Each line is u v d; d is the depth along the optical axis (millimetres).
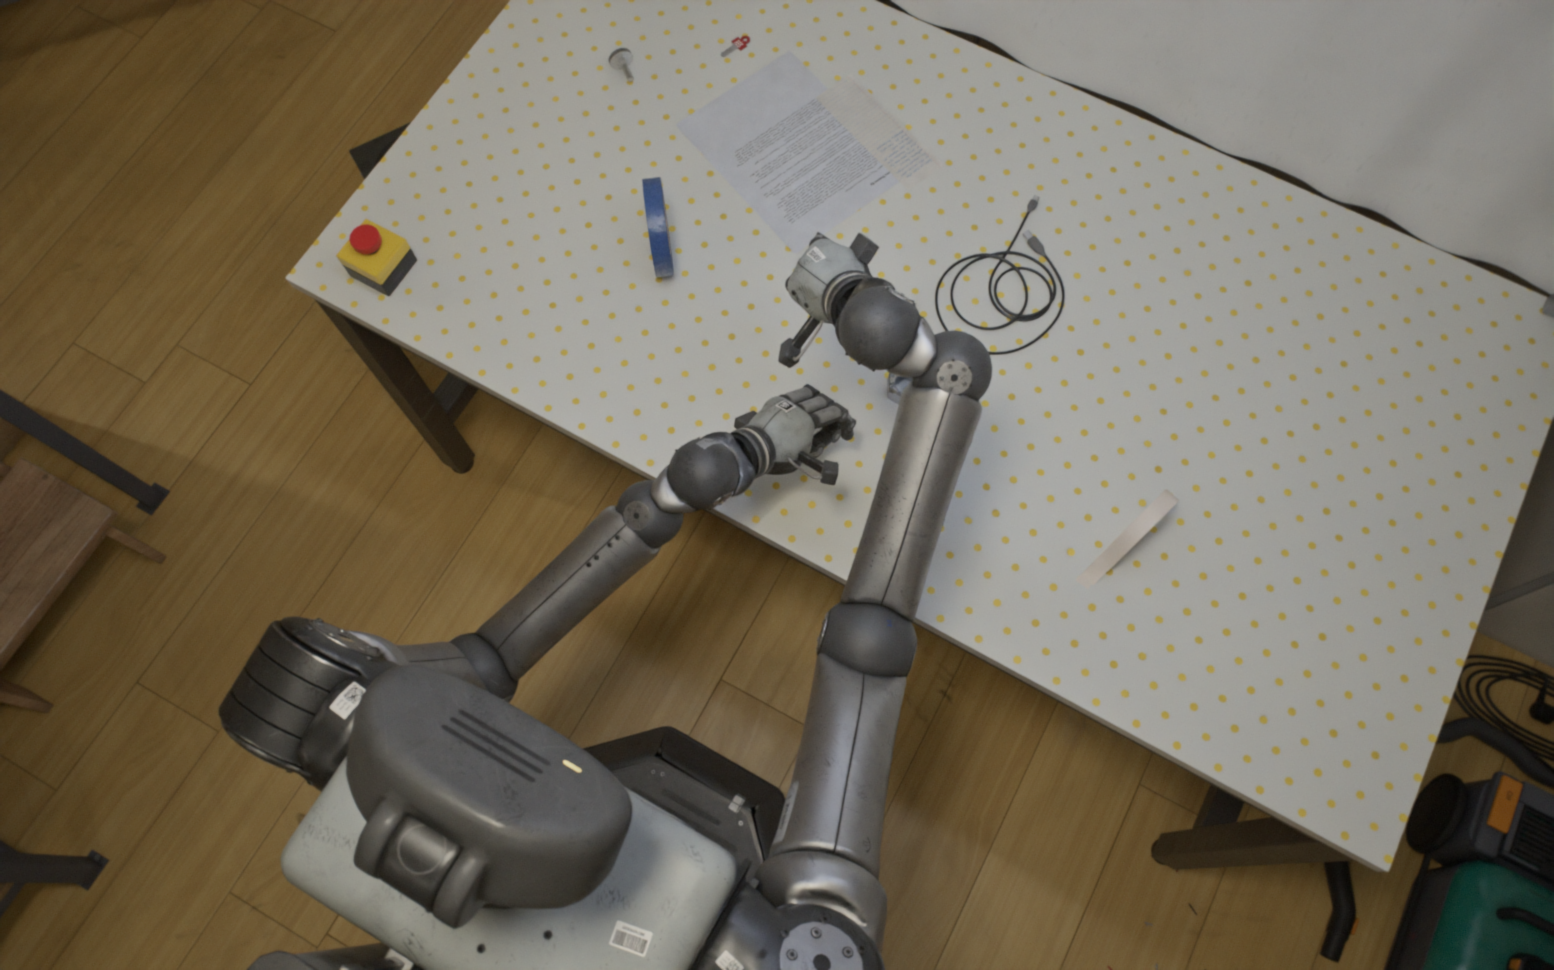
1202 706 1339
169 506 2203
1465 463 1442
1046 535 1411
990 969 1920
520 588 2146
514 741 651
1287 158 1567
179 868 1977
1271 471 1439
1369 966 1920
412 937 784
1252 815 2004
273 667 879
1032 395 1475
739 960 806
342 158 2473
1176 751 1321
